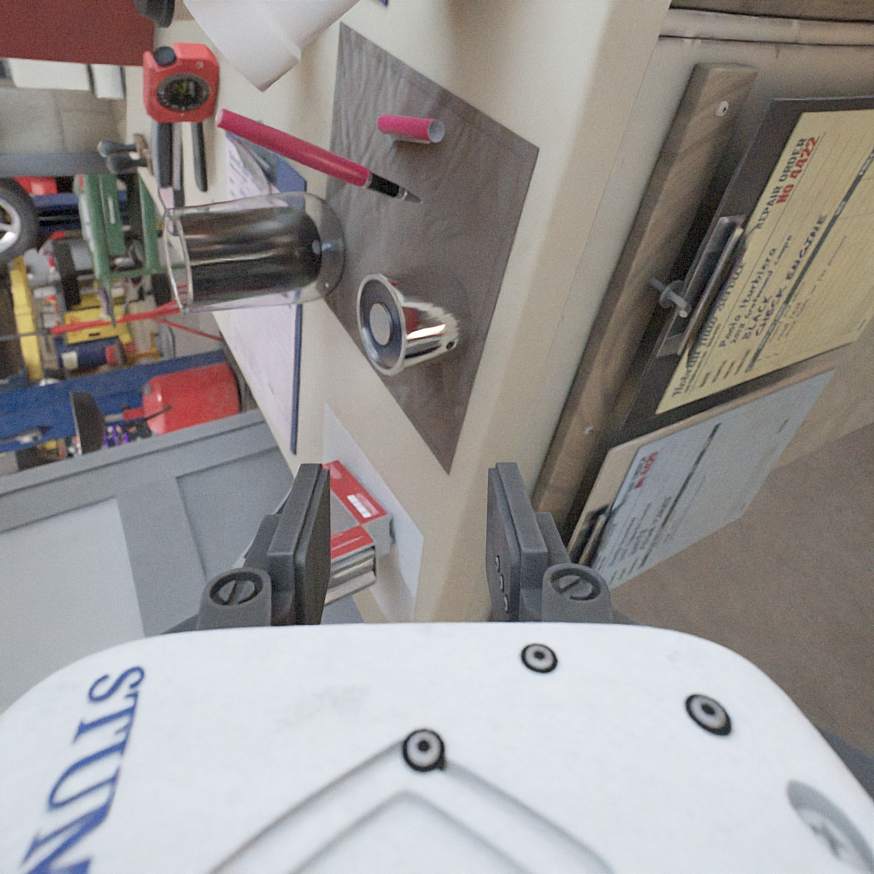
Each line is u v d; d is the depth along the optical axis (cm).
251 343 75.4
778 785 7.1
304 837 6.2
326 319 55.3
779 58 35.7
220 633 8.6
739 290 41.7
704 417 51.3
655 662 8.3
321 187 51.6
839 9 36.3
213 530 194.6
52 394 427.9
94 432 377.3
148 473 202.9
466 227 35.0
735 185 34.8
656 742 7.2
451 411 39.5
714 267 38.3
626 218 36.3
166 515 193.6
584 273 37.1
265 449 219.3
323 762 6.8
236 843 6.2
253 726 7.2
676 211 36.3
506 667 8.1
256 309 71.4
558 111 27.9
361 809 6.4
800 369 66.5
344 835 6.3
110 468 201.4
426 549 45.6
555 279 32.5
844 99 35.8
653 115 32.7
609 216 35.4
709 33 31.6
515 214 31.3
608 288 39.3
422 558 46.4
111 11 86.5
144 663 8.2
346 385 53.7
